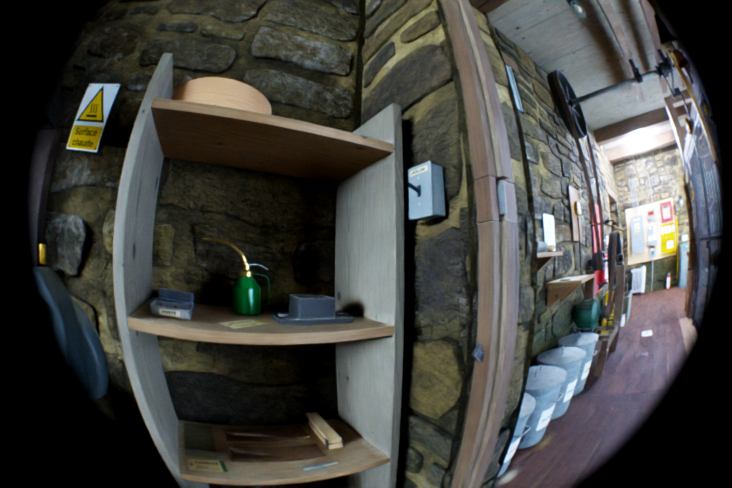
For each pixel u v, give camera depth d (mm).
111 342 453
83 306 409
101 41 489
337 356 842
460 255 602
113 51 540
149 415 270
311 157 743
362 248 787
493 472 506
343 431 695
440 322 625
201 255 710
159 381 445
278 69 960
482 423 439
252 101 572
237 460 399
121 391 399
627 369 1228
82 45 419
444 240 644
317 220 927
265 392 707
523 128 1863
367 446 601
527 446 885
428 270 677
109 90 541
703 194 1010
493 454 516
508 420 599
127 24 565
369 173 802
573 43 2054
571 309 1985
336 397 828
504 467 710
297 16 1014
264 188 850
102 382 252
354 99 1106
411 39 838
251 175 833
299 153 714
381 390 627
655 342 1353
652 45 1267
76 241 442
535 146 1933
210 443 439
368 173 807
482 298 521
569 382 1136
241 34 868
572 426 896
